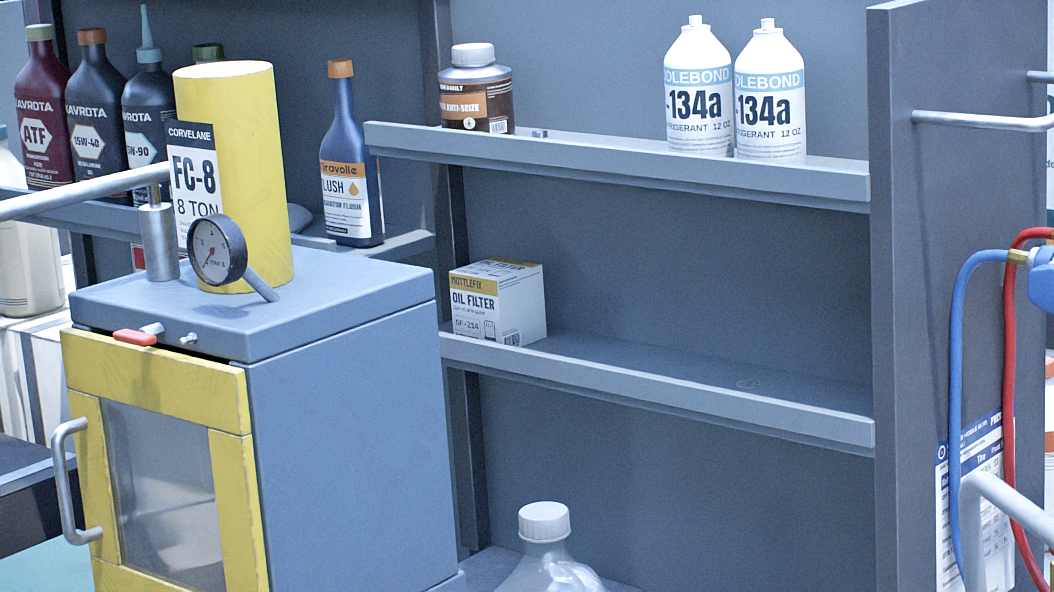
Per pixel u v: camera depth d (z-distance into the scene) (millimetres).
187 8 2386
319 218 2288
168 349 1782
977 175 1720
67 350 1712
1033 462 1890
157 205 1725
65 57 2583
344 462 1663
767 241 1882
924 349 1682
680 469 2033
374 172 2109
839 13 1762
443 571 1784
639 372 1848
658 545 2082
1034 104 1793
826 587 1939
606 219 2017
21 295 2996
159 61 2320
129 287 1721
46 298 3024
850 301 1833
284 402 1598
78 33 2380
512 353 1946
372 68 2188
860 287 1821
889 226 1612
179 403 1616
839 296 1840
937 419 1718
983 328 1767
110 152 2383
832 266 1837
